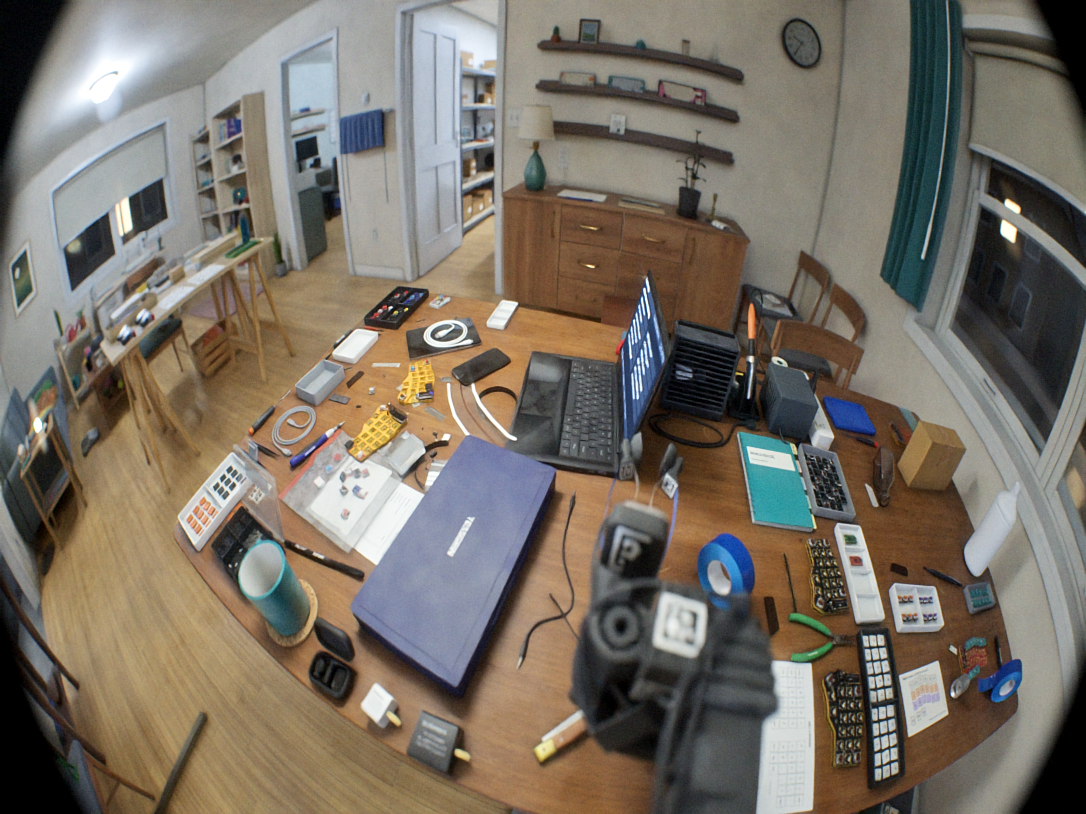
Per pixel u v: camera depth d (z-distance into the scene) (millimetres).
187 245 3147
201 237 3367
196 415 1740
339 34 2203
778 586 500
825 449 734
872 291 1418
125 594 759
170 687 631
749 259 2377
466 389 837
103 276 1793
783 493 630
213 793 455
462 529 524
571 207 2158
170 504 1223
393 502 597
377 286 3157
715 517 608
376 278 3296
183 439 1569
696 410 797
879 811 281
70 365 1387
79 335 1402
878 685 327
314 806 608
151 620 768
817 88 1641
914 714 266
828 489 631
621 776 323
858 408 859
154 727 466
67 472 736
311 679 348
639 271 2232
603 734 206
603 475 675
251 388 1996
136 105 1532
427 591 447
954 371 773
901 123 994
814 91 1660
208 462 1491
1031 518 290
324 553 506
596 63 2047
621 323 2011
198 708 648
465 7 3365
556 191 2317
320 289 3136
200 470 1438
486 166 4977
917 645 352
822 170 1893
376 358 910
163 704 562
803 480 658
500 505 561
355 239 3180
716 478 676
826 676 366
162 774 356
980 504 557
